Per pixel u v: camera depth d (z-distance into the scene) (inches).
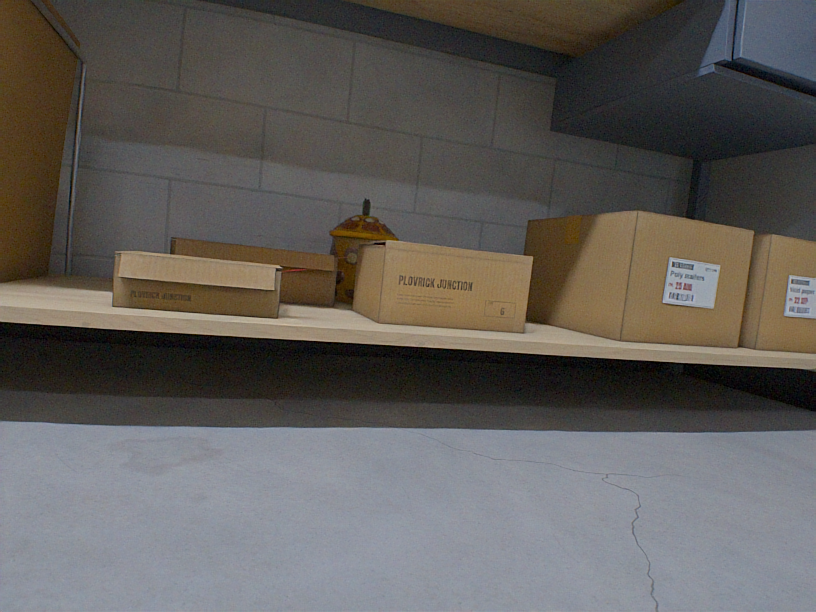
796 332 45.34
